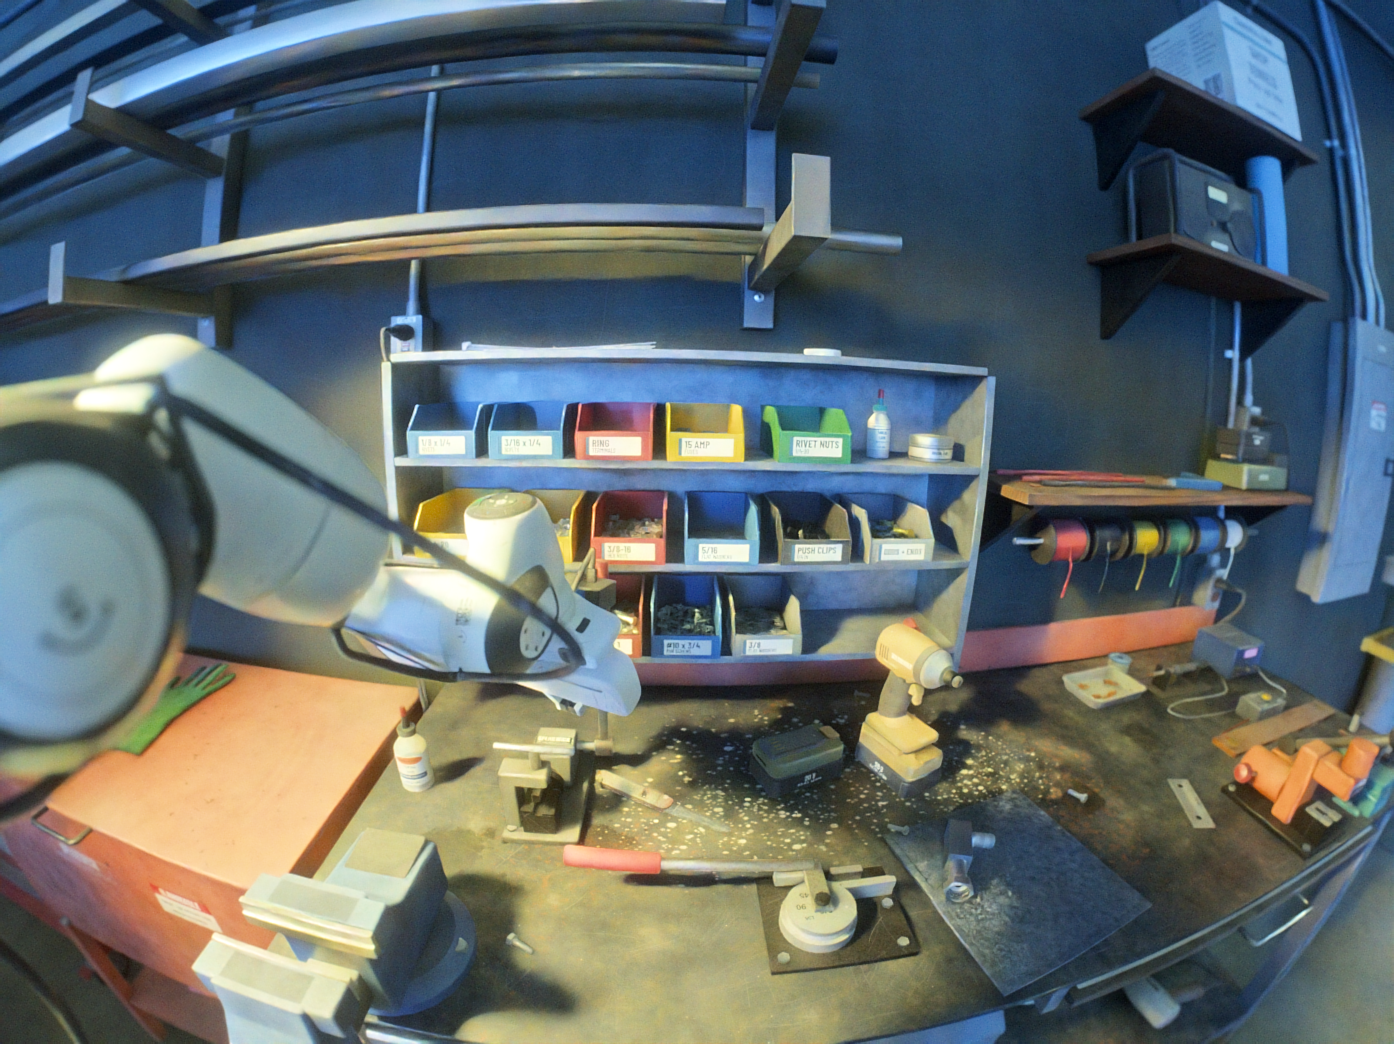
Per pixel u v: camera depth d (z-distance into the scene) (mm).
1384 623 1200
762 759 740
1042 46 831
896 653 733
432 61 609
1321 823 409
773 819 676
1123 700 875
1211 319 959
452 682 458
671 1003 404
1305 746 470
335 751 731
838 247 706
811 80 708
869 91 848
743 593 980
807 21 504
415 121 819
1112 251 841
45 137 460
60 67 673
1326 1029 494
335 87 790
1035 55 836
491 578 217
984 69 842
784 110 852
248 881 450
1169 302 942
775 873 539
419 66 616
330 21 490
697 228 685
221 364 192
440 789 689
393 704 888
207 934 466
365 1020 333
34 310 620
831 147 868
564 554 781
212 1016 622
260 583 214
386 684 1011
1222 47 621
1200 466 1022
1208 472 939
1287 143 657
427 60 605
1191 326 954
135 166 771
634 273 896
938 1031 691
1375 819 403
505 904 509
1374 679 1134
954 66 841
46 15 599
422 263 871
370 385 904
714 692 1011
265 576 214
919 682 696
